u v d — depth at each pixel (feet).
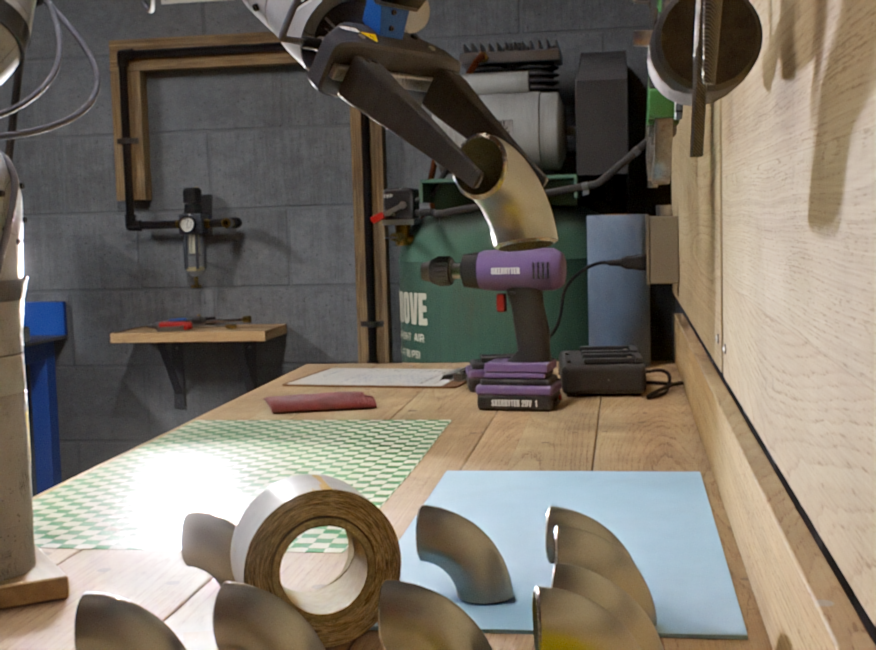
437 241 8.665
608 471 4.491
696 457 4.747
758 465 3.130
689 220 5.629
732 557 3.377
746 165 2.998
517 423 5.636
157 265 10.800
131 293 10.862
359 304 10.386
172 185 10.711
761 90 2.652
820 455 1.916
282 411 6.101
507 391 5.976
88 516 4.064
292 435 5.484
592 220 7.435
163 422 10.926
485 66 9.436
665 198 10.055
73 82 10.767
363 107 2.730
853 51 1.596
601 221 7.379
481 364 6.643
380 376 7.334
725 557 3.379
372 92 2.709
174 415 10.903
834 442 1.785
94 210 10.846
